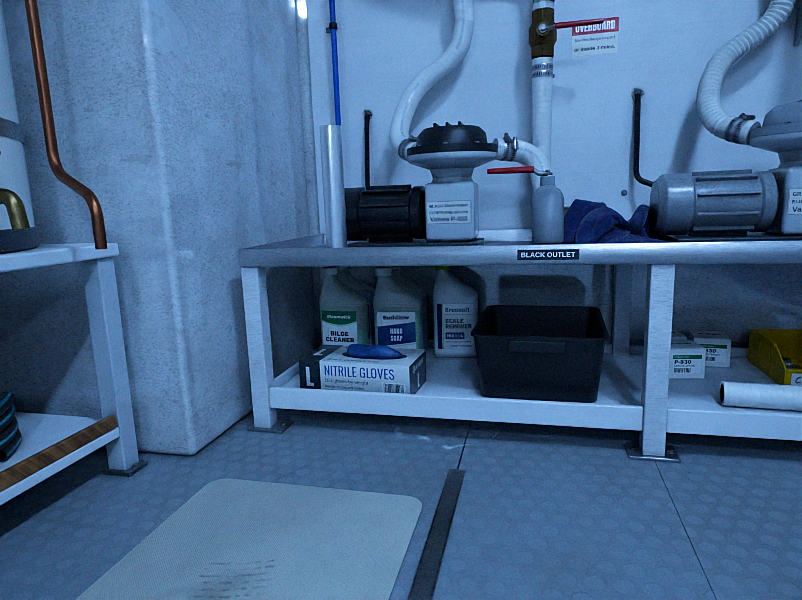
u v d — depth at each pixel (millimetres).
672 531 759
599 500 841
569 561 705
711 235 1067
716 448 995
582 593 648
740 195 1000
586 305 1409
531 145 1162
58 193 998
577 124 1319
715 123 1085
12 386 1108
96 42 925
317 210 1538
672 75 1253
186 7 998
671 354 1163
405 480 922
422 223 1160
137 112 930
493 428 1115
